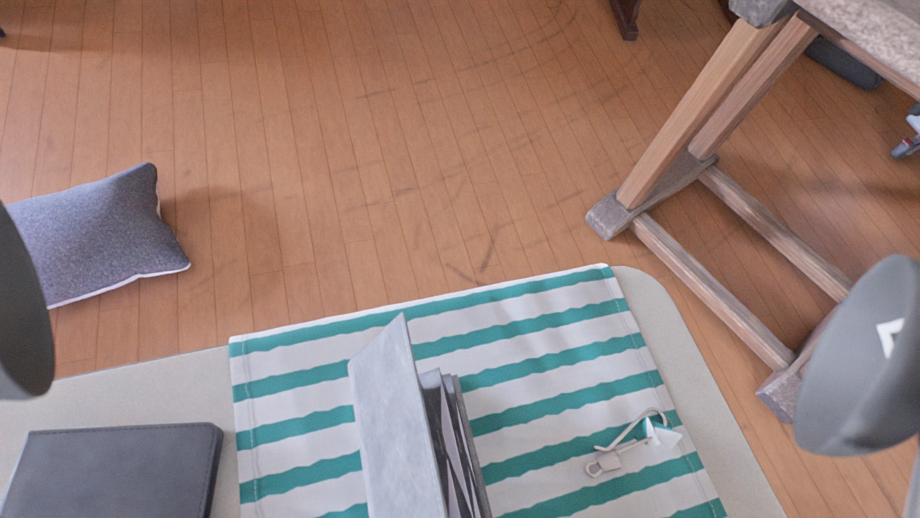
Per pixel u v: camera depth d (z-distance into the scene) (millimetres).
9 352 92
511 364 354
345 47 1569
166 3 1545
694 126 1042
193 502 275
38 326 99
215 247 1167
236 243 1179
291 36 1557
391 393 219
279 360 331
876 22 685
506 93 1574
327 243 1215
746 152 1600
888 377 74
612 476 326
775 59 1148
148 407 307
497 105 1541
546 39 1739
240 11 1578
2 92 1293
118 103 1331
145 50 1437
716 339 1242
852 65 1820
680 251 1279
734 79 938
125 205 1073
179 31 1495
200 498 276
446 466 266
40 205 1027
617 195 1315
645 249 1349
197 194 1230
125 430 287
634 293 400
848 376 103
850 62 1819
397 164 1369
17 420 294
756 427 1143
